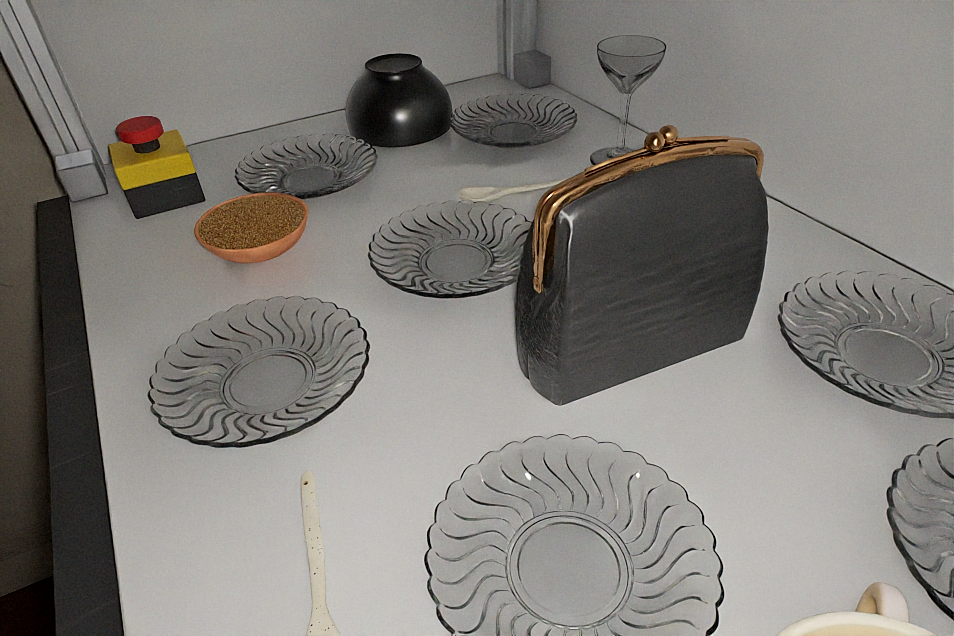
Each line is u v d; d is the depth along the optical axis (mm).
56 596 345
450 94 868
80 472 408
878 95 505
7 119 768
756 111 608
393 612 327
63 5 648
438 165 708
